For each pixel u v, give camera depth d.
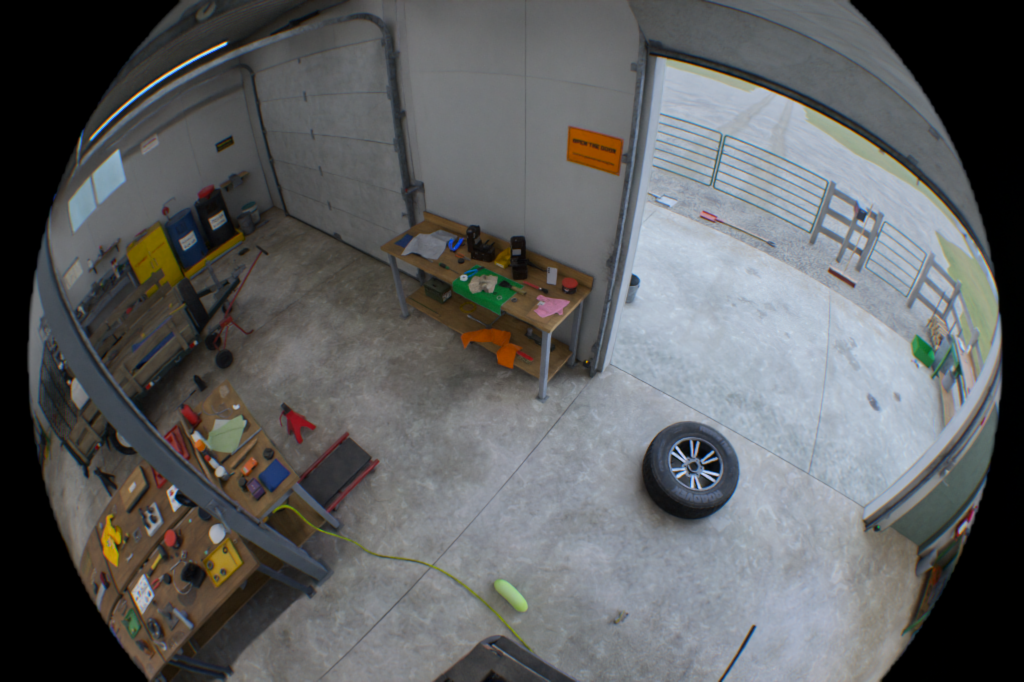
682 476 2.989
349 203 4.563
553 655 2.122
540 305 2.937
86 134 1.142
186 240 4.756
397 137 3.118
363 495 2.904
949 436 1.469
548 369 3.492
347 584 2.413
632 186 2.373
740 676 1.820
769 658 1.861
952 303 3.615
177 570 1.538
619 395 3.544
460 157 3.105
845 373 3.648
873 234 4.576
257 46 1.688
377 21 2.317
